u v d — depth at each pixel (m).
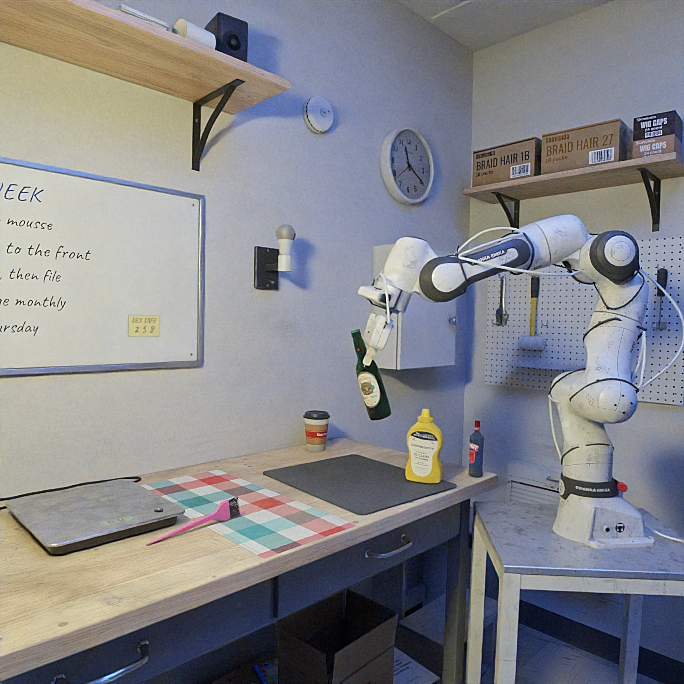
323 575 1.114
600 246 1.167
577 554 1.151
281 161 1.715
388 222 2.097
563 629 2.206
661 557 1.136
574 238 1.220
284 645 1.420
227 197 1.581
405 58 2.126
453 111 2.375
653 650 1.961
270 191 1.691
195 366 1.534
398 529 1.286
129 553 0.946
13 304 1.189
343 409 1.969
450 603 1.518
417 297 2.002
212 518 1.081
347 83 1.905
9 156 1.176
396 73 2.091
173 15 1.431
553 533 1.268
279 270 1.603
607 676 1.970
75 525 0.989
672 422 1.915
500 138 2.383
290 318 1.773
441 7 2.108
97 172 1.315
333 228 1.891
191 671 1.566
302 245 1.794
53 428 1.271
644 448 1.983
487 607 2.002
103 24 1.079
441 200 2.340
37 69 1.205
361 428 2.043
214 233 1.557
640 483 1.994
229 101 1.472
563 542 1.215
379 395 1.275
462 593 1.513
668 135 1.744
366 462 1.589
